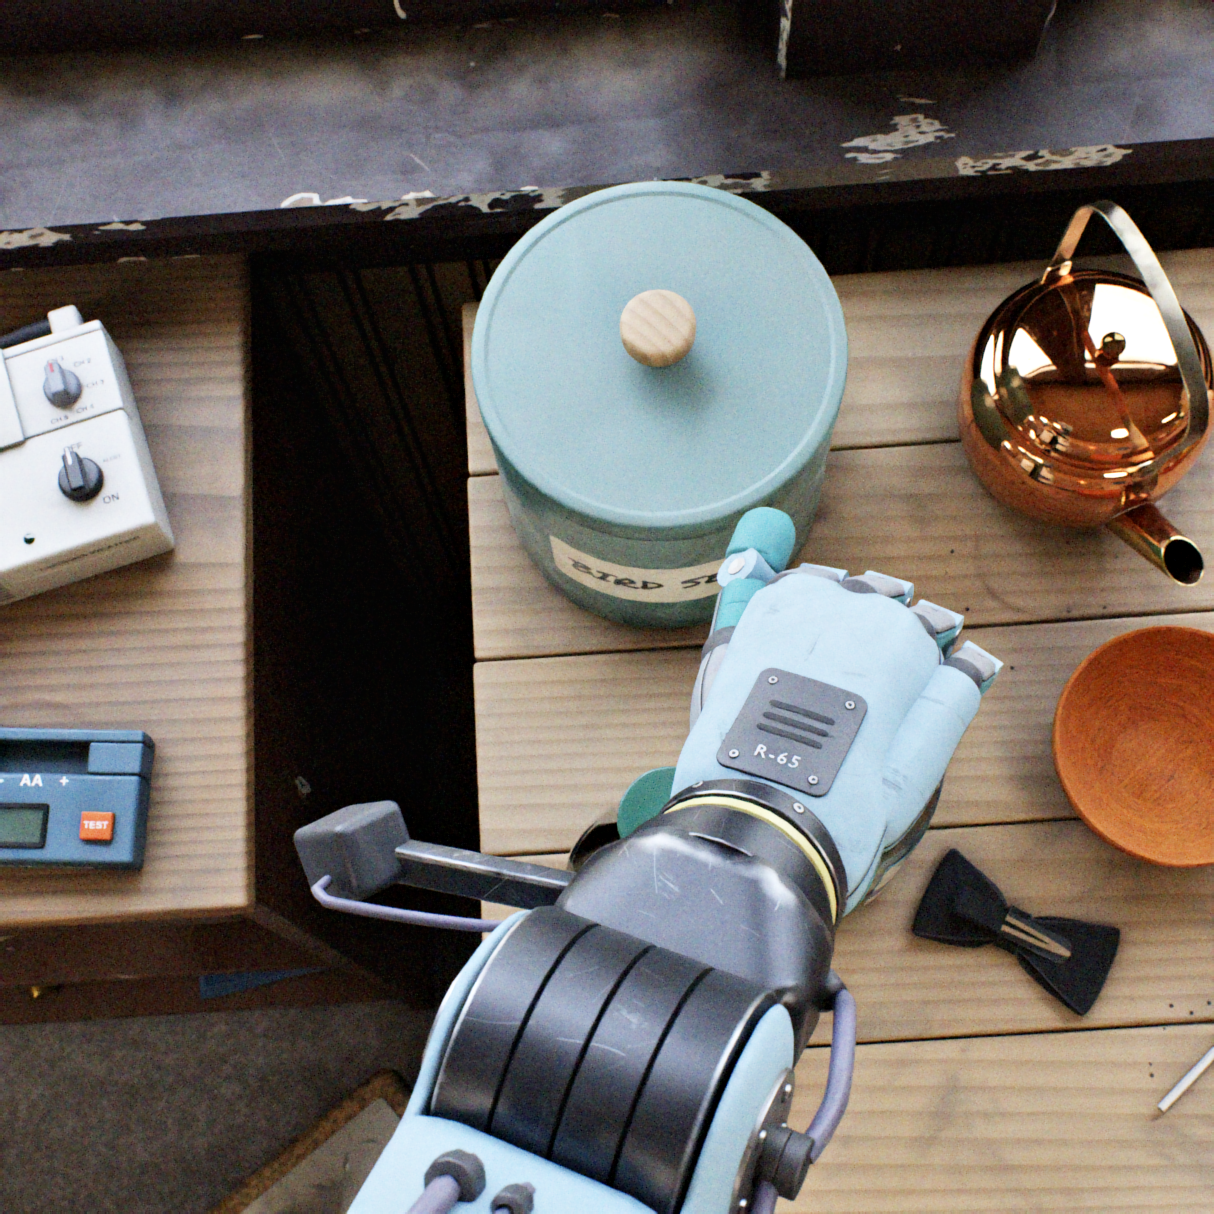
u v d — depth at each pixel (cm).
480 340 85.9
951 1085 92.0
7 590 99.2
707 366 85.0
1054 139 97.4
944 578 99.3
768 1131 43.8
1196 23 98.9
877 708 55.1
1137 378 90.3
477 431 103.0
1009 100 98.1
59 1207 173.6
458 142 99.1
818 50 96.6
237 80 100.8
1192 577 91.1
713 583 92.5
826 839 51.4
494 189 98.2
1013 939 92.8
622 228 87.2
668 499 83.3
